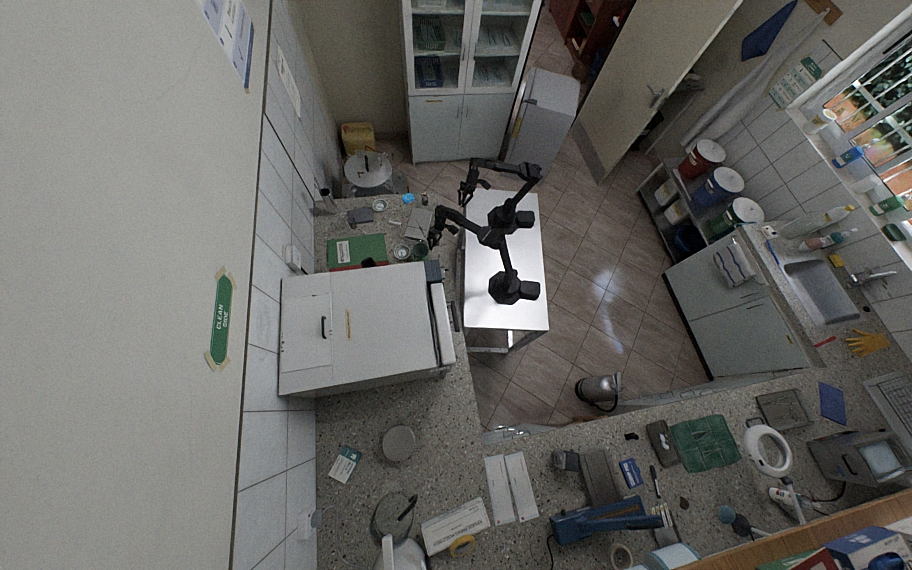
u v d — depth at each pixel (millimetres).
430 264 1326
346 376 1118
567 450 1383
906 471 1416
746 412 1640
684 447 1533
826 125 2149
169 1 802
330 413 1421
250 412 903
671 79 2286
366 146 2662
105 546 480
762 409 1643
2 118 424
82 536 452
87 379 487
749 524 1392
